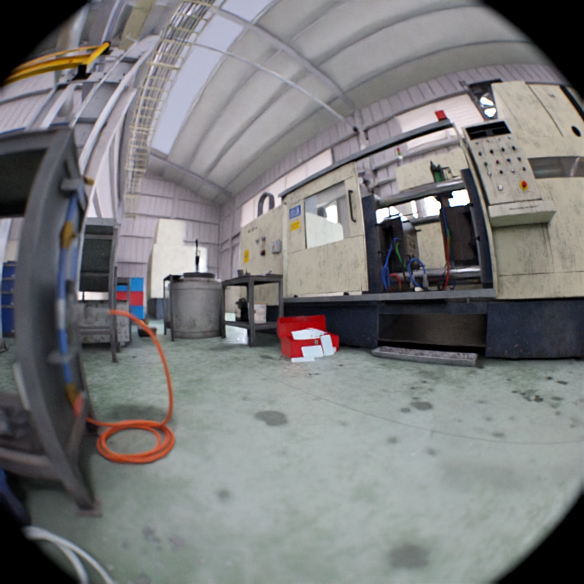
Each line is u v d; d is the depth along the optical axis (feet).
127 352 5.471
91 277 5.095
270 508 1.073
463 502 0.700
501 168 2.636
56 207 0.883
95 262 4.754
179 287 8.740
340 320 7.286
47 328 0.895
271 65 12.502
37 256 0.668
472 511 0.568
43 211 0.644
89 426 1.468
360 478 1.342
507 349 3.238
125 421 1.864
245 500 1.144
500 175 2.706
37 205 0.585
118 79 3.738
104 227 4.070
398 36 6.537
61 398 0.927
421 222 7.492
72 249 1.443
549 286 2.281
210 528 0.811
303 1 5.119
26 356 0.551
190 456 1.619
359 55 9.833
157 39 4.228
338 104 15.907
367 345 6.443
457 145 9.856
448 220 5.169
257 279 7.472
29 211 0.550
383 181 14.870
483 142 2.801
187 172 30.113
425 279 4.758
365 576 0.393
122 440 1.578
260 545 0.717
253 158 26.290
